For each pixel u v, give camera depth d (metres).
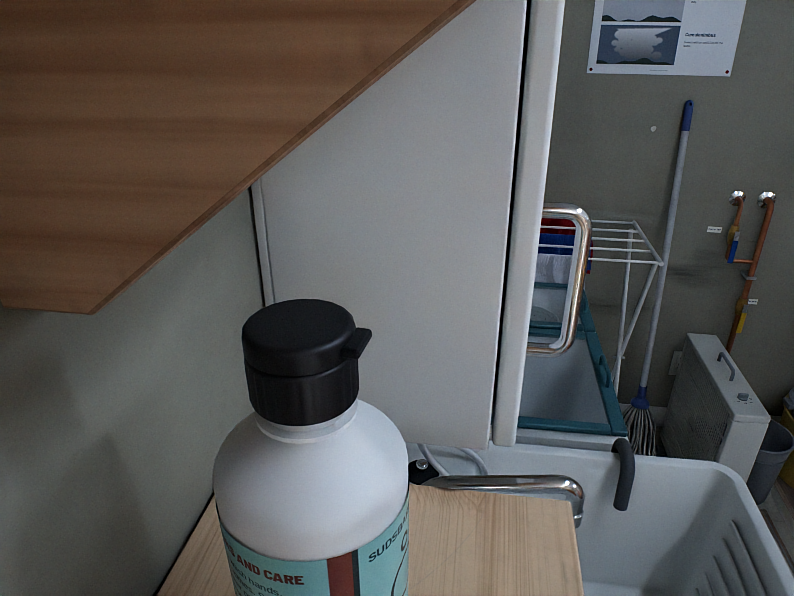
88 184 0.134
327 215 0.326
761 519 0.882
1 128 0.130
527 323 0.340
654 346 2.277
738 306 2.087
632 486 1.026
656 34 1.782
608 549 1.094
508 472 1.057
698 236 2.051
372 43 0.110
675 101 1.862
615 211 2.059
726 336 2.208
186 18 0.113
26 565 0.174
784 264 2.045
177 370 0.261
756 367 2.247
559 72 1.880
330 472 0.147
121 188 0.133
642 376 2.152
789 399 2.117
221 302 0.303
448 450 1.037
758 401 1.736
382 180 0.311
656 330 2.244
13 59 0.122
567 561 0.261
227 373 0.316
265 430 0.149
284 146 0.122
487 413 0.371
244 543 0.149
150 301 0.236
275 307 0.154
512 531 0.277
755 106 1.828
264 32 0.112
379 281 0.340
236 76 0.117
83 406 0.198
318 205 0.324
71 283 0.148
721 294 2.135
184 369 0.268
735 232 1.949
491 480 0.706
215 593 0.247
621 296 2.203
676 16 1.750
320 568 0.147
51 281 0.148
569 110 1.929
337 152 0.308
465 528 0.279
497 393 0.367
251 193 0.332
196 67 0.117
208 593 0.247
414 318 0.347
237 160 0.125
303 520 0.142
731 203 1.976
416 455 1.025
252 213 0.336
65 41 0.119
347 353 0.139
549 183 2.052
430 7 0.105
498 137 0.291
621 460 0.988
